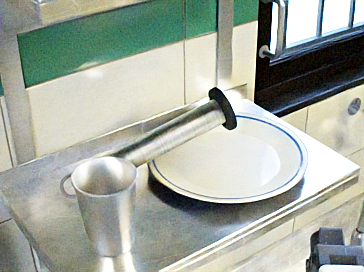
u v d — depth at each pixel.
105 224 0.669
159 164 0.844
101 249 0.697
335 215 1.404
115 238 0.686
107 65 0.841
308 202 0.809
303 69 1.197
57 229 0.747
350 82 1.227
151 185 0.826
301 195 0.801
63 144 0.857
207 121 0.828
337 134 1.280
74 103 0.836
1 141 0.790
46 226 0.752
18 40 0.738
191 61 0.932
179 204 0.789
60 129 0.841
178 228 0.748
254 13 0.965
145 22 0.845
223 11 0.916
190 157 0.875
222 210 0.777
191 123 0.822
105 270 0.685
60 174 0.850
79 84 0.826
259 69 1.118
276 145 0.894
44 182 0.834
